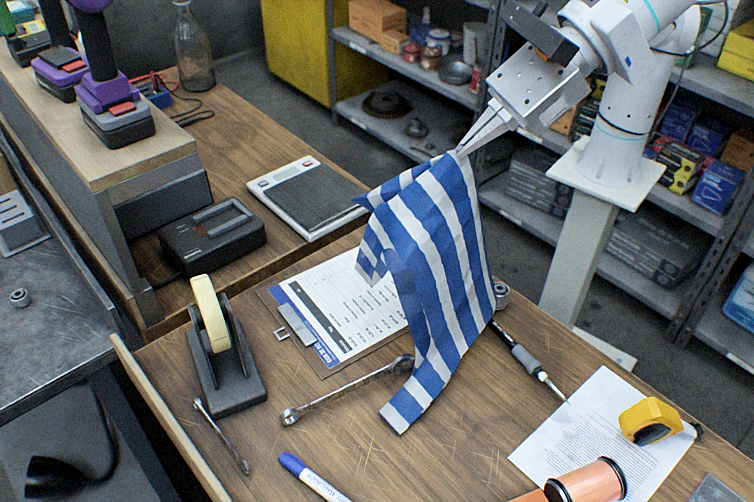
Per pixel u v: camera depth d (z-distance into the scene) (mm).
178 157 818
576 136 2061
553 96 657
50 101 905
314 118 3203
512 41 2585
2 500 1620
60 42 964
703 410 1867
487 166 2654
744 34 1585
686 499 746
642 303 2214
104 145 809
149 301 924
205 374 862
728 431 1808
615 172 1330
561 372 897
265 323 963
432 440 811
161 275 1043
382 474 774
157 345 928
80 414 1645
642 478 769
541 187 2372
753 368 1848
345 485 763
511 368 901
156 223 1120
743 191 1620
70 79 877
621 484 711
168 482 1280
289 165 1262
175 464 1723
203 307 754
